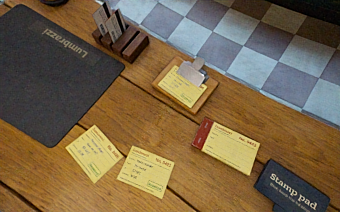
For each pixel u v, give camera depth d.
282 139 0.441
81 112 0.461
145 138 0.440
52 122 0.452
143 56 0.521
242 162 0.411
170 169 0.415
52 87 0.484
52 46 0.525
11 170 0.420
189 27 1.758
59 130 0.446
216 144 0.424
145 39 0.506
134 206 0.393
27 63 0.506
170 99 0.475
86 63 0.509
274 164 0.409
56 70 0.500
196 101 0.458
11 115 0.459
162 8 1.833
